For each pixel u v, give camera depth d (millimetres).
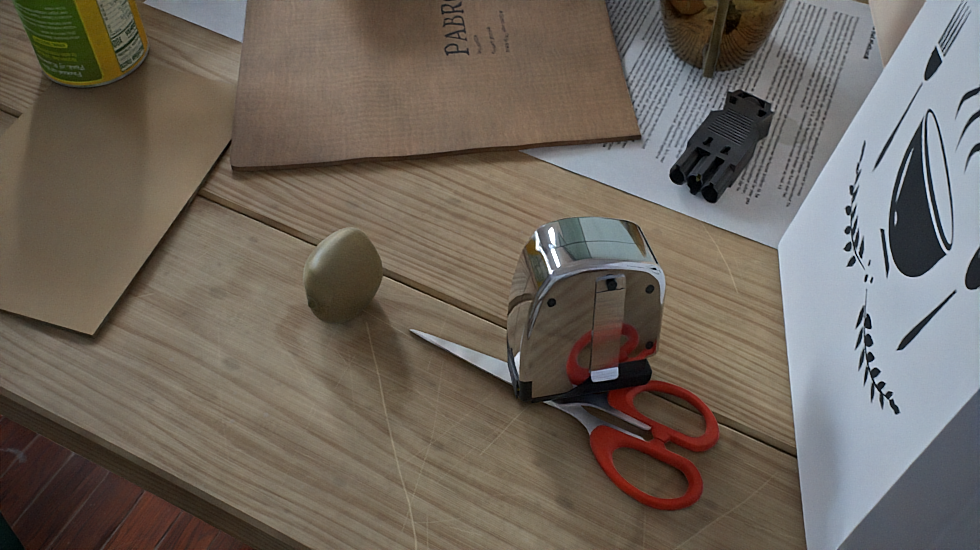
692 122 642
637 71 678
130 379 499
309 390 496
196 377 501
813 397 469
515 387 482
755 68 681
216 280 544
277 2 716
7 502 1282
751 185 602
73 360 507
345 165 609
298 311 530
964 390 328
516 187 599
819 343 475
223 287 541
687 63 683
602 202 592
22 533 1254
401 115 635
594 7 700
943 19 424
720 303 540
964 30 400
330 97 645
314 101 642
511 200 591
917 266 387
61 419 484
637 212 586
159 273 547
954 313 348
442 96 648
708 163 588
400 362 509
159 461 468
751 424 488
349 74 661
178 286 541
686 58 678
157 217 571
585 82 660
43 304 526
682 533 448
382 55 676
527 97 649
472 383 501
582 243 450
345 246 498
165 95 645
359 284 502
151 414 486
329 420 484
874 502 382
